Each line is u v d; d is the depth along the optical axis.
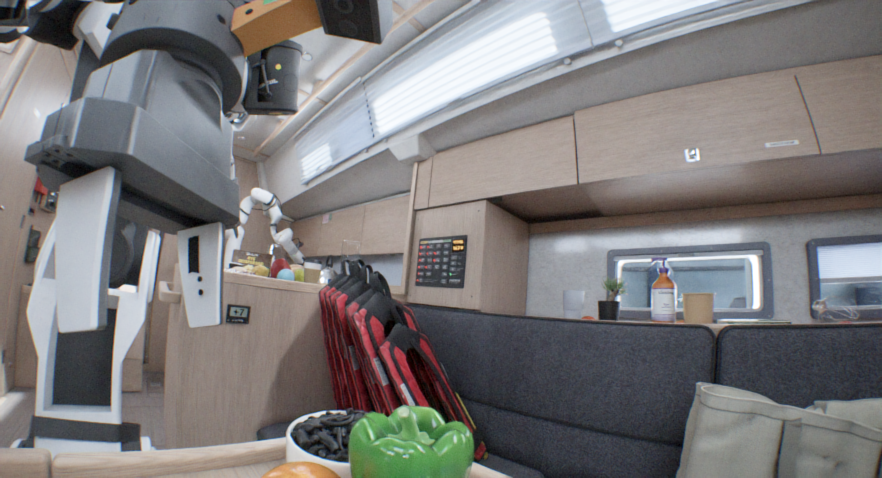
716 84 0.661
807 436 0.213
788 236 0.724
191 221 0.165
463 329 1.037
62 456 0.131
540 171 1.014
